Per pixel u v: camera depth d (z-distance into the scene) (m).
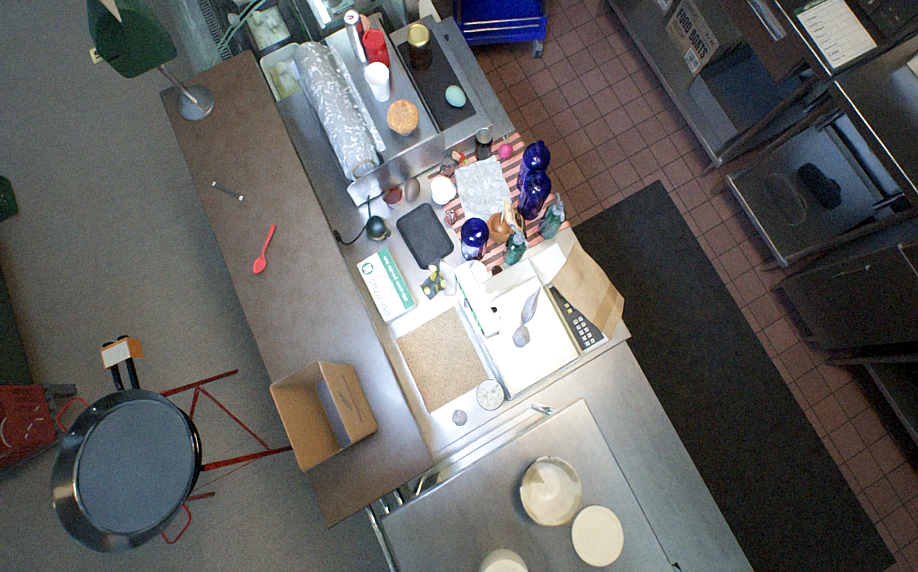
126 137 2.493
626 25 2.401
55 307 2.299
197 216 2.394
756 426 2.142
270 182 1.203
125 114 2.522
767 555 2.028
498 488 0.803
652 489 1.258
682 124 2.481
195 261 2.343
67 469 1.349
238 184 1.202
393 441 1.065
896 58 1.532
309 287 1.143
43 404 1.987
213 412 2.186
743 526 2.053
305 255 1.160
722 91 2.293
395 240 1.413
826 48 1.542
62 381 2.222
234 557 2.054
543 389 1.316
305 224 1.178
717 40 2.083
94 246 2.364
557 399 1.310
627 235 2.342
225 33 1.260
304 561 2.048
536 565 0.777
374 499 1.039
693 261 2.311
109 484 1.357
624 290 2.282
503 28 2.313
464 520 0.792
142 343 2.258
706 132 2.251
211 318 2.281
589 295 1.325
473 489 0.803
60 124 2.512
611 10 2.635
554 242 1.408
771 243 2.133
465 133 1.404
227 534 2.074
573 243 1.407
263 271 1.152
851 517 2.057
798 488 2.084
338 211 1.435
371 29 1.245
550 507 0.771
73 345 2.258
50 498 2.112
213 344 2.254
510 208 1.293
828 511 2.063
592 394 1.312
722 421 2.148
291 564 2.046
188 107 1.238
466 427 1.296
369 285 1.320
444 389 1.314
